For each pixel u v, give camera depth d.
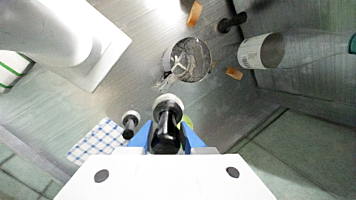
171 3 0.355
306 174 0.277
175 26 0.373
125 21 0.329
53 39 0.170
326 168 0.267
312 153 0.303
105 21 0.303
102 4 0.306
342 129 0.310
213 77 0.456
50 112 0.325
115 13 0.319
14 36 0.120
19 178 0.451
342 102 0.297
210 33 0.413
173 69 0.382
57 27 0.172
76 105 0.340
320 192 0.243
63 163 0.364
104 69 0.327
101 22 0.301
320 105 0.342
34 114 0.314
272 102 0.494
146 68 0.376
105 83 0.350
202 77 0.290
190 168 0.060
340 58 0.253
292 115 0.417
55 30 0.169
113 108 0.373
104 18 0.301
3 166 0.430
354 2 0.198
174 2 0.357
